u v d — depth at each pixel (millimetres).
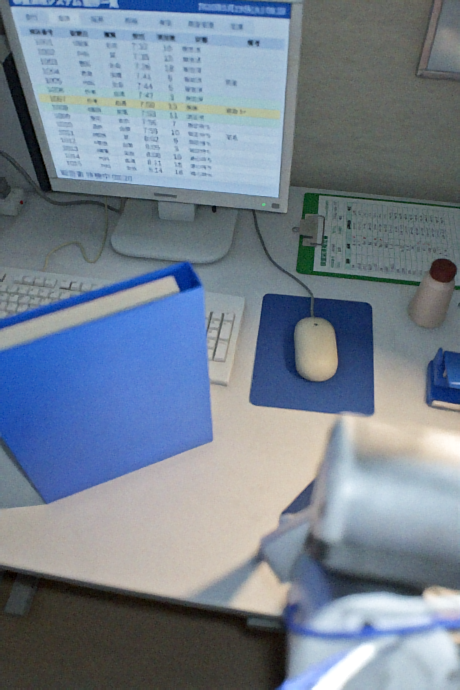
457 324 917
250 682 1226
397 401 828
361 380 849
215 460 774
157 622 1306
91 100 842
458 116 993
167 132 864
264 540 473
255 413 819
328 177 1140
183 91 807
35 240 1053
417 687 302
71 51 785
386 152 1074
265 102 800
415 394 835
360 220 1071
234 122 833
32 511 731
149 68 788
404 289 965
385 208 1092
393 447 341
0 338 522
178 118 842
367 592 326
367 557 321
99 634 1290
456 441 352
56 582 1363
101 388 603
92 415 633
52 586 1357
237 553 696
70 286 948
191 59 768
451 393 814
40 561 692
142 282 568
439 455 338
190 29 736
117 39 762
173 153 893
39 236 1059
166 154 896
